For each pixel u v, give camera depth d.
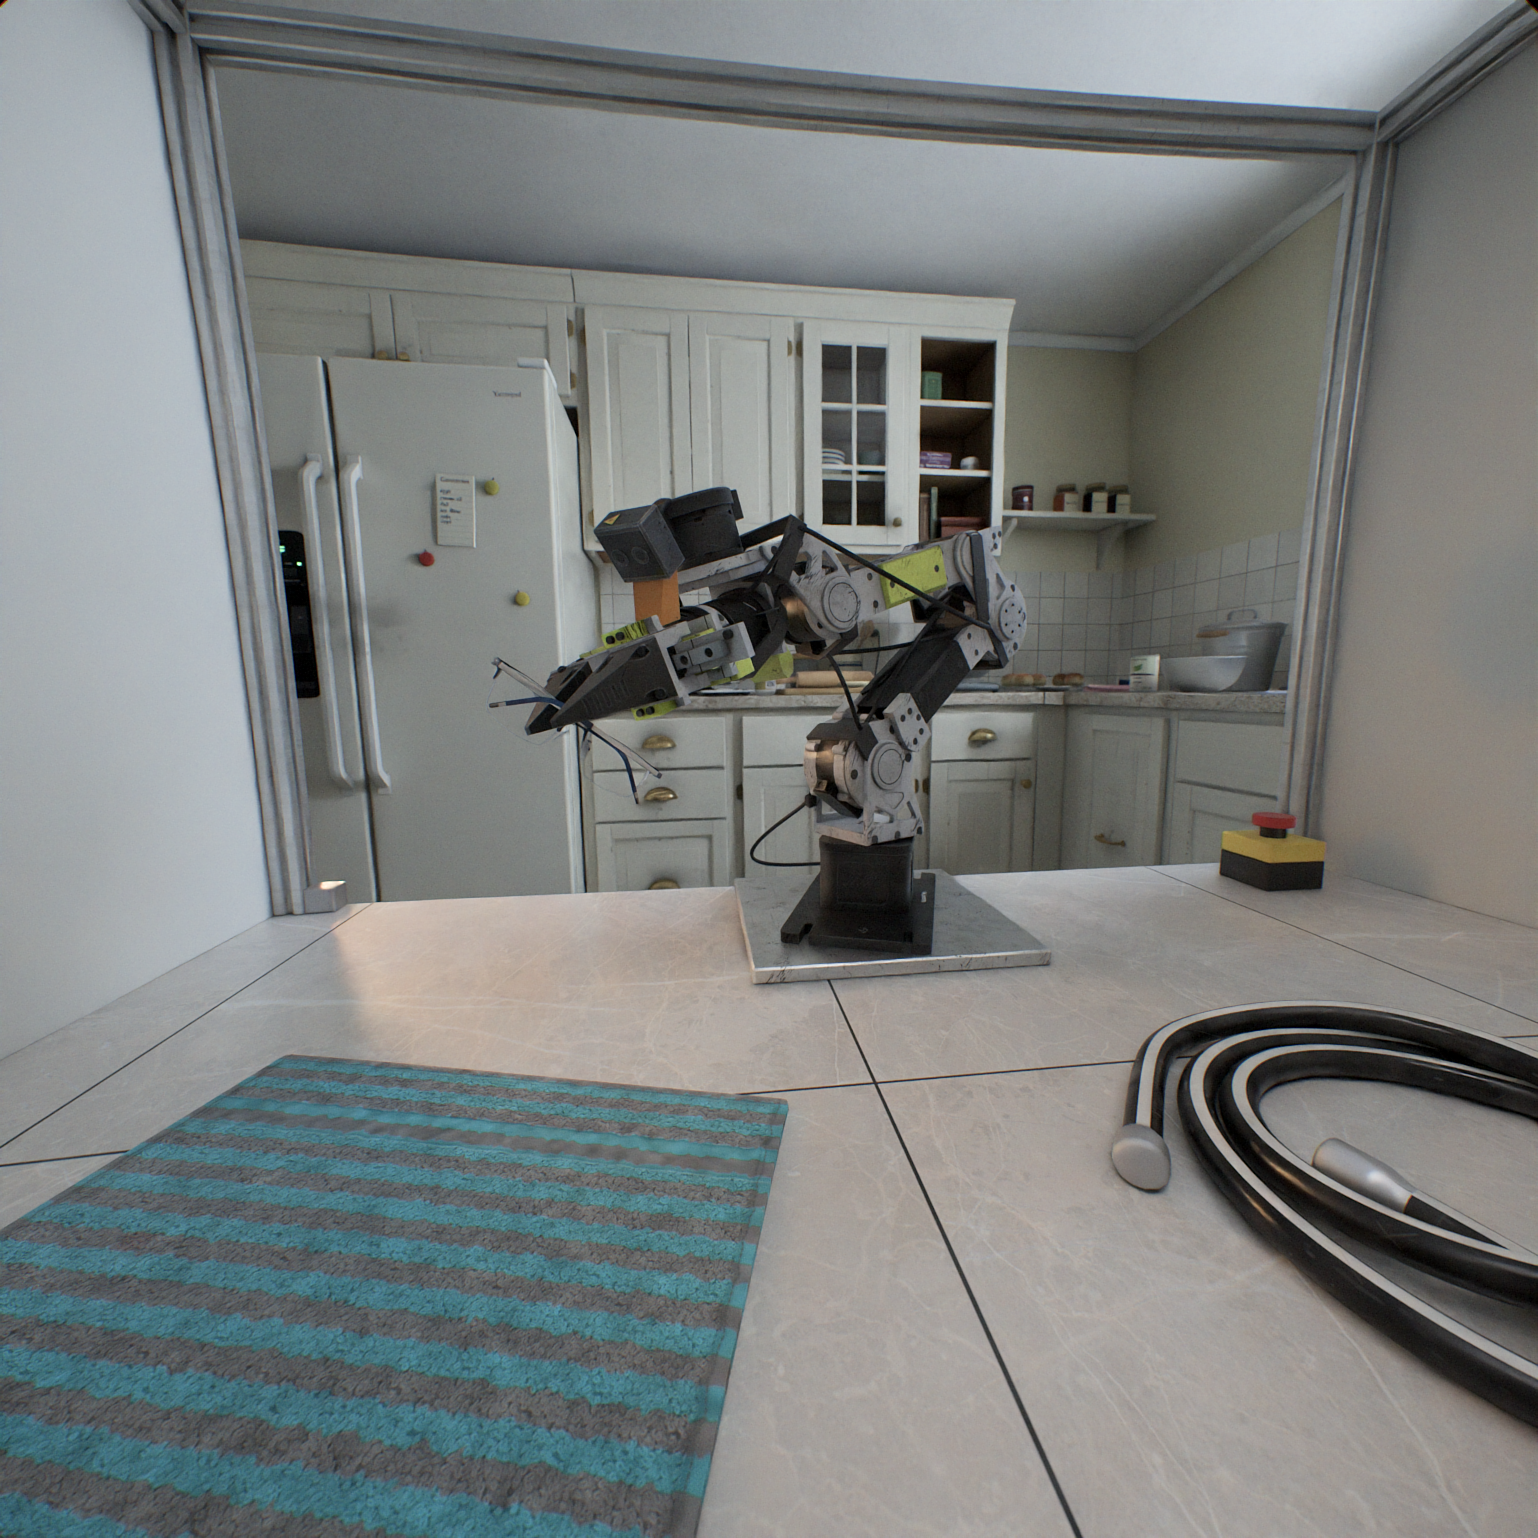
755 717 1.993
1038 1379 0.221
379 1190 0.302
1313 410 1.909
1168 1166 0.294
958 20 1.365
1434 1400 0.218
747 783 2.016
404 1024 0.459
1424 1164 0.319
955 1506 0.189
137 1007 0.494
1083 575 2.708
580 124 1.590
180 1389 0.222
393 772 1.730
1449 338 0.671
